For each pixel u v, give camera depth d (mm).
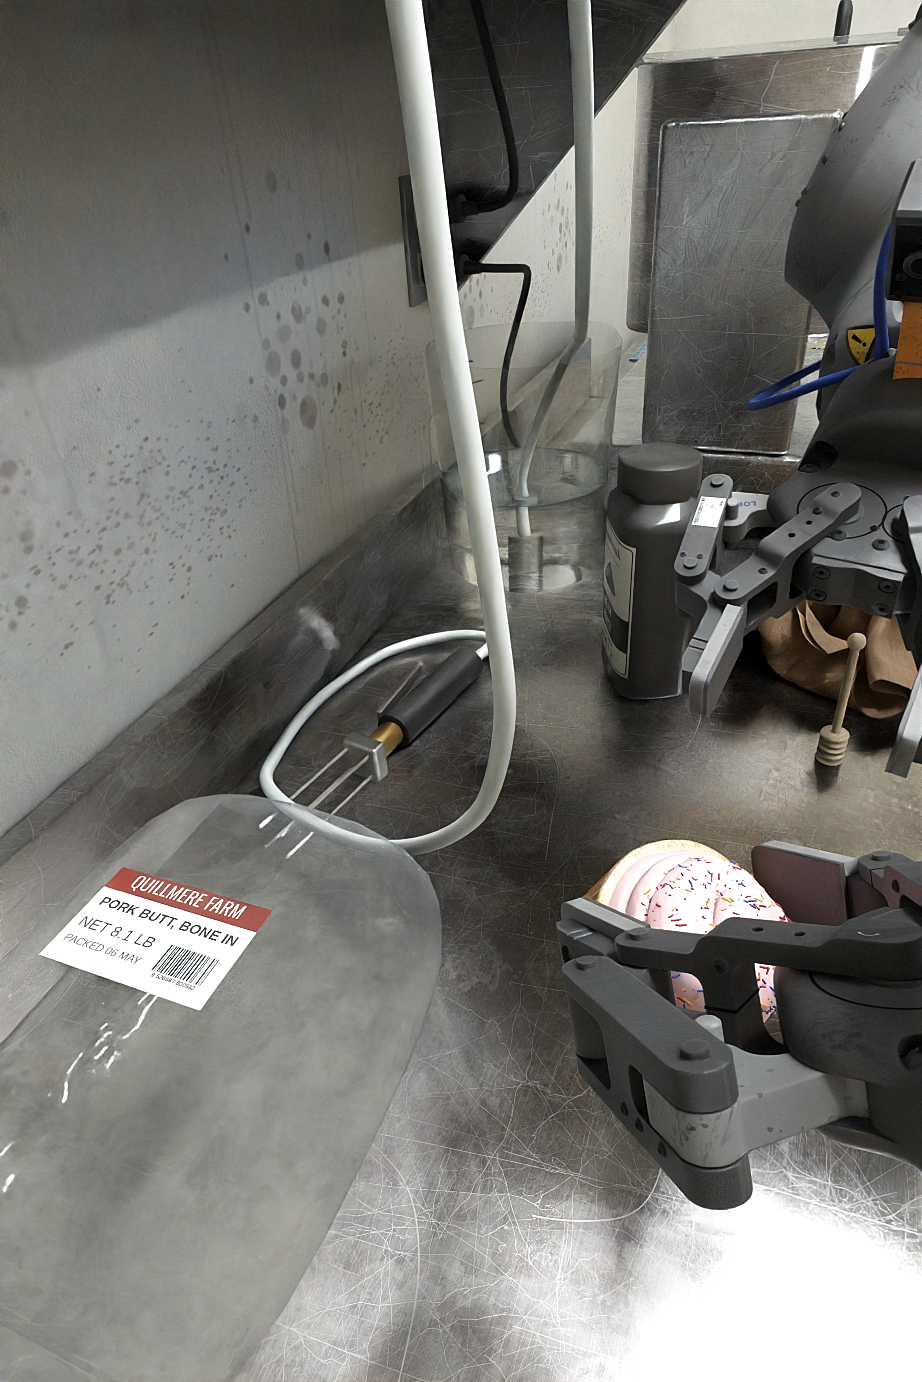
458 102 832
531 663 800
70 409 499
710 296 866
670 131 804
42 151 454
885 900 229
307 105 660
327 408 758
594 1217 401
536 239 1188
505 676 366
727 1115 143
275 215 645
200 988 354
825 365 379
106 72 483
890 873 212
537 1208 406
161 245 543
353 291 766
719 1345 357
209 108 563
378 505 879
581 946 224
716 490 348
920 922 189
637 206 919
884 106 373
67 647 526
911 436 318
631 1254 387
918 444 319
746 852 586
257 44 596
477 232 890
